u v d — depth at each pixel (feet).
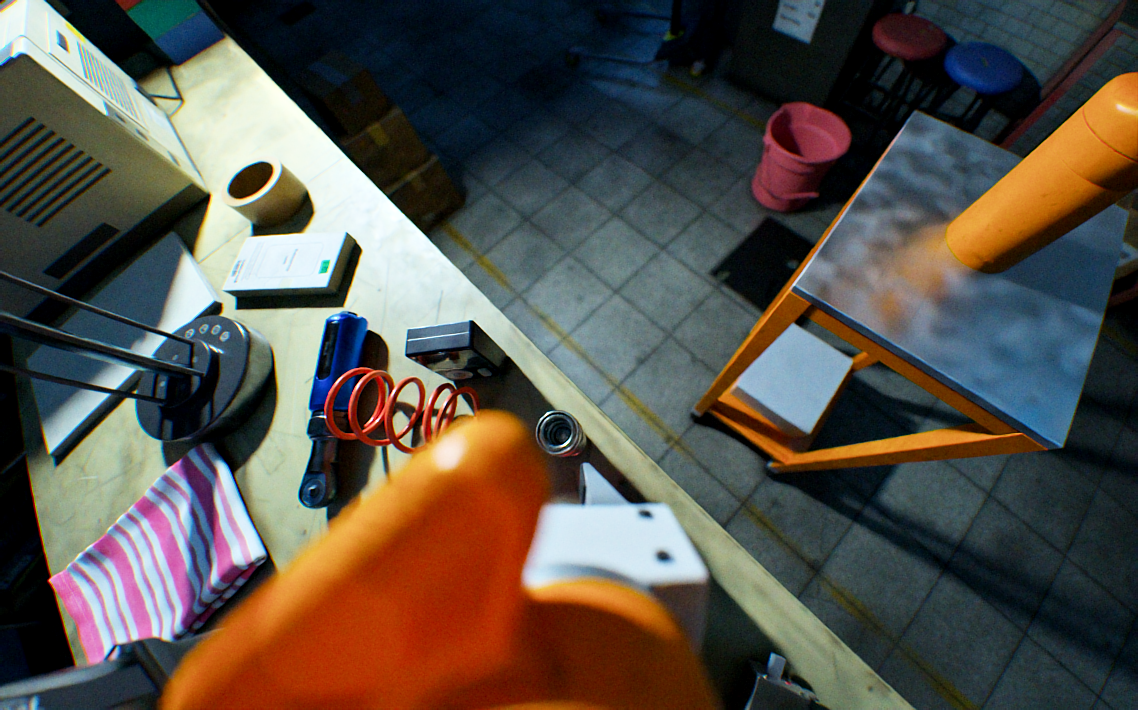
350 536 0.186
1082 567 3.217
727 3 6.260
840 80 5.289
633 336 4.573
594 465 1.147
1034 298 1.299
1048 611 3.118
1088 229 1.391
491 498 0.186
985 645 3.083
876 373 4.153
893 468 3.757
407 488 0.186
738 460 3.925
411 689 0.192
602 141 5.921
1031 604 3.160
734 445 3.988
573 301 4.829
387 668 0.189
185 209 1.743
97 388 0.994
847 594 3.368
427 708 0.193
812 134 4.732
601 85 6.479
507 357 1.310
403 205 4.891
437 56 7.297
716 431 4.060
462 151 6.106
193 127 2.063
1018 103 4.387
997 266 1.310
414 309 1.419
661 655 0.224
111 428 1.328
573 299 4.841
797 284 1.401
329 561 0.184
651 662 0.214
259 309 1.484
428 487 0.184
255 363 1.296
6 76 1.053
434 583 0.187
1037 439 1.146
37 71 1.111
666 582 0.329
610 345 4.552
